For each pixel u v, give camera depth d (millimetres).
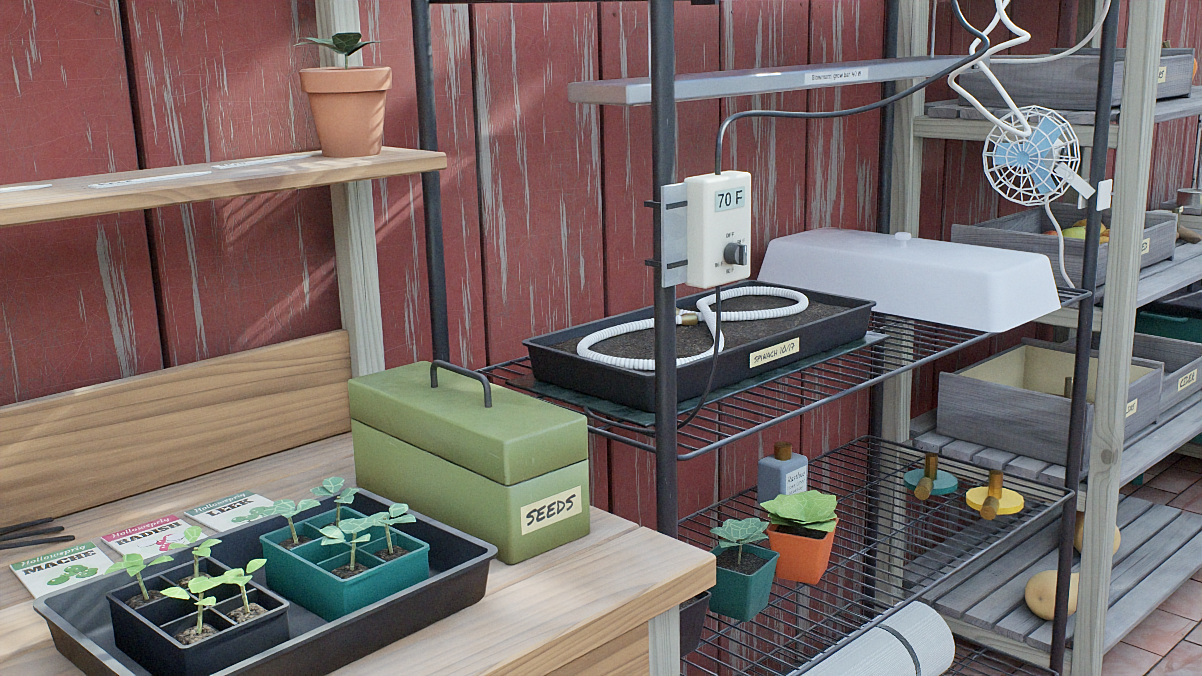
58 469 1303
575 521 1222
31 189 1151
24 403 1270
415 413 1253
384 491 1336
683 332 1698
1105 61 1983
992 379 2649
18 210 1058
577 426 1200
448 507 1239
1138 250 2115
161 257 1391
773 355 1622
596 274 1910
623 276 1953
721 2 2016
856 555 1946
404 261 1639
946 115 2307
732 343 1634
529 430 1170
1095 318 2173
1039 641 2385
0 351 1284
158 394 1370
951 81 1422
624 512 2054
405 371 1378
